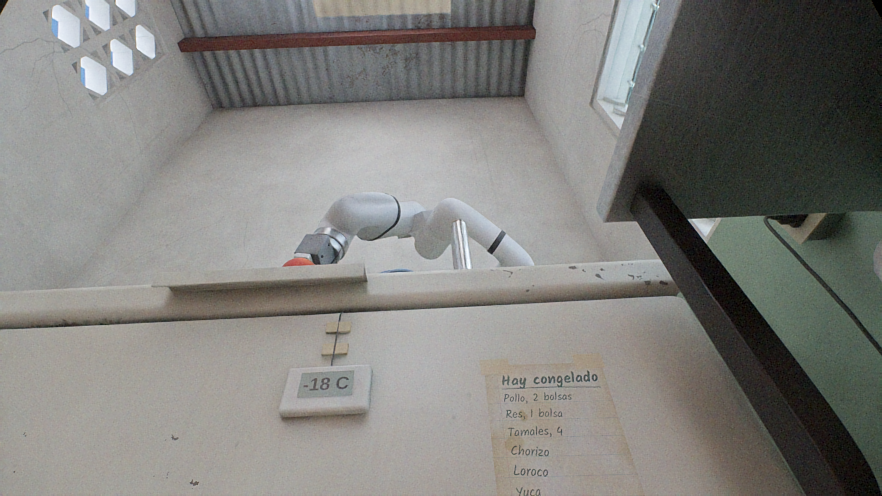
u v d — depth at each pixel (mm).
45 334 474
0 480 352
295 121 2445
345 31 2342
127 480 357
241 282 480
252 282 481
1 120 1265
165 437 384
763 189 438
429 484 351
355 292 508
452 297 505
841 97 366
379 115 2481
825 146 403
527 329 468
